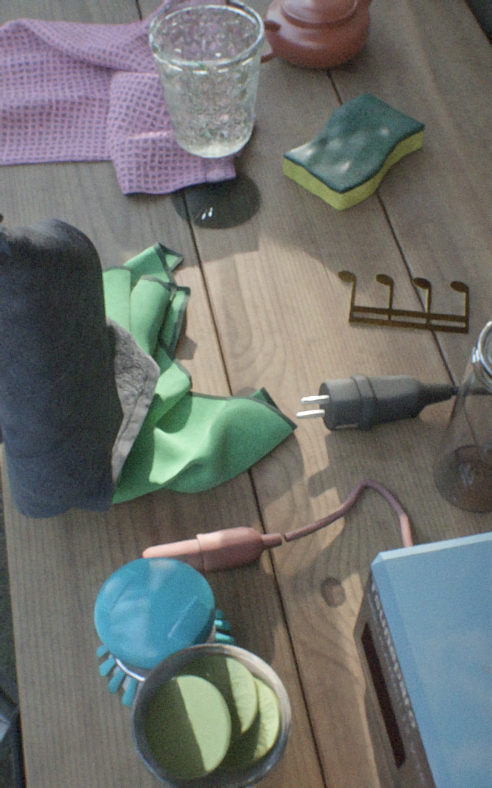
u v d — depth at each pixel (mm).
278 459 652
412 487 638
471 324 712
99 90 861
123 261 752
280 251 755
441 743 419
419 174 799
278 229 767
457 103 847
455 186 791
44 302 474
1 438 550
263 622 589
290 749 547
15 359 481
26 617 593
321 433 662
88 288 514
